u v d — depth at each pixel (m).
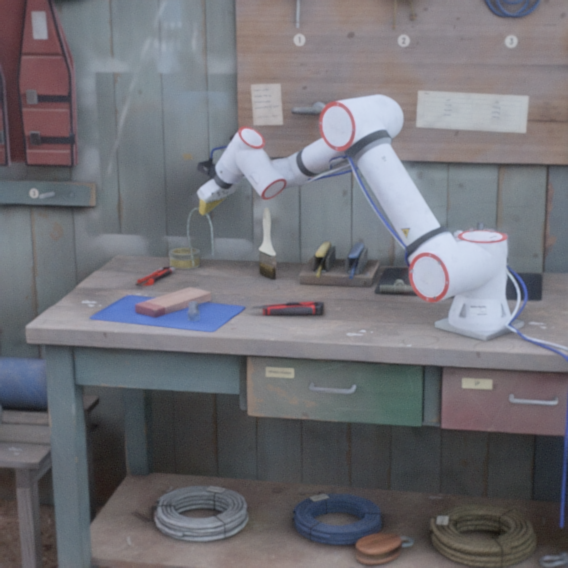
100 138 3.766
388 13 3.488
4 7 3.631
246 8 3.559
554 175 3.539
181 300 3.262
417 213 2.959
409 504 3.673
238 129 3.657
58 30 3.586
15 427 3.670
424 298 2.946
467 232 3.081
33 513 3.499
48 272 3.914
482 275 2.975
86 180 3.809
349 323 3.144
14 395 3.744
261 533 3.510
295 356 3.035
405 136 3.569
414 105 3.542
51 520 4.001
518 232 3.601
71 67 3.637
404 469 3.861
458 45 3.475
